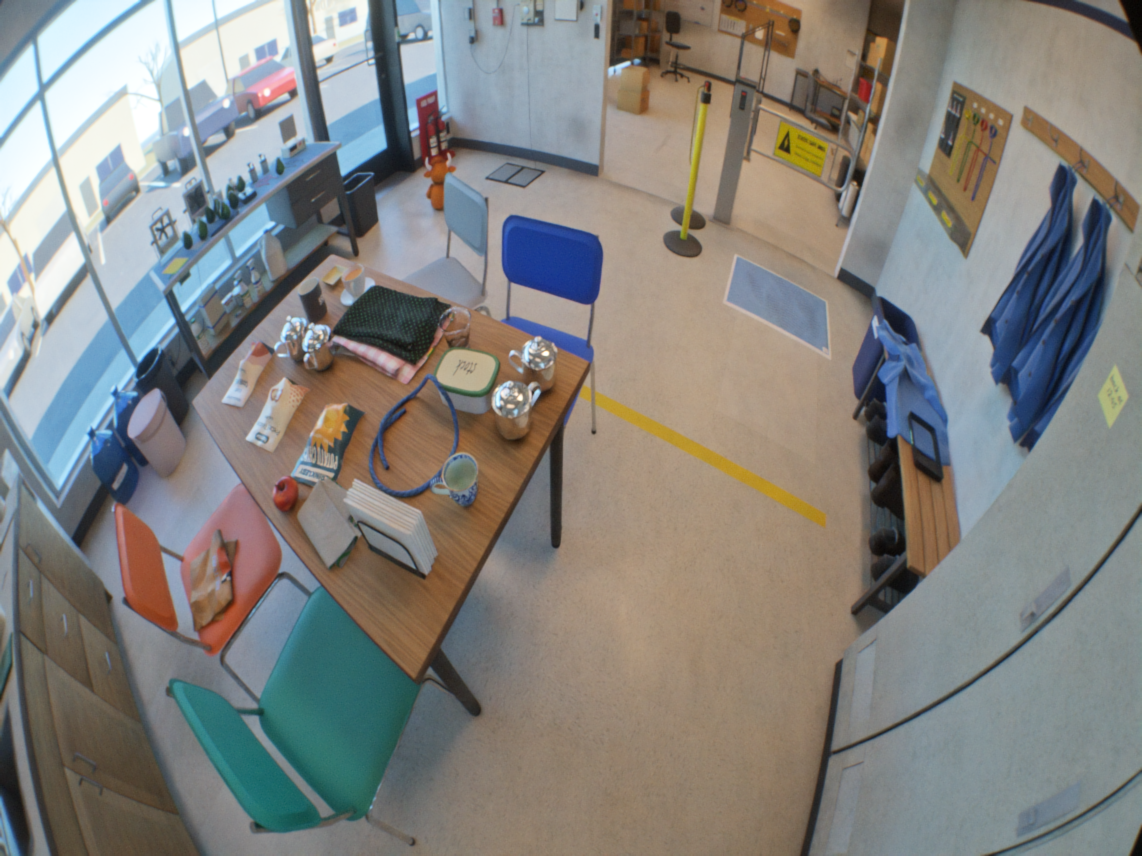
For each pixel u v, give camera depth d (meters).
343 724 0.815
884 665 0.917
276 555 1.038
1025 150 0.676
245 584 0.974
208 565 0.988
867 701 0.945
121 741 0.672
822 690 1.250
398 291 1.241
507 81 3.368
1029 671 0.330
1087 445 0.269
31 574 0.489
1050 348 0.556
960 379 1.282
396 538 0.677
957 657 0.591
